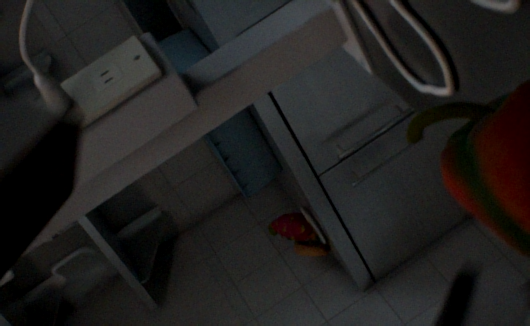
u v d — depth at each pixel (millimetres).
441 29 621
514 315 94
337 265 2731
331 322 2608
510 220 470
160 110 806
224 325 2753
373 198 2478
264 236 2918
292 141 2289
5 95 2560
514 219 459
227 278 2865
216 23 2058
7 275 769
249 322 2722
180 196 3009
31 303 2957
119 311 2954
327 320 2618
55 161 102
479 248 2572
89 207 851
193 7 2164
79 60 2653
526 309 95
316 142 2320
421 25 646
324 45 860
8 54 2566
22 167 98
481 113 478
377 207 2499
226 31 2077
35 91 2511
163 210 3014
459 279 98
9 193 95
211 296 2846
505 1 484
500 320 93
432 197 2556
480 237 2595
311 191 2386
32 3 757
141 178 2925
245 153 2452
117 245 2848
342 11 819
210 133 2371
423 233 2610
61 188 107
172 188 2983
